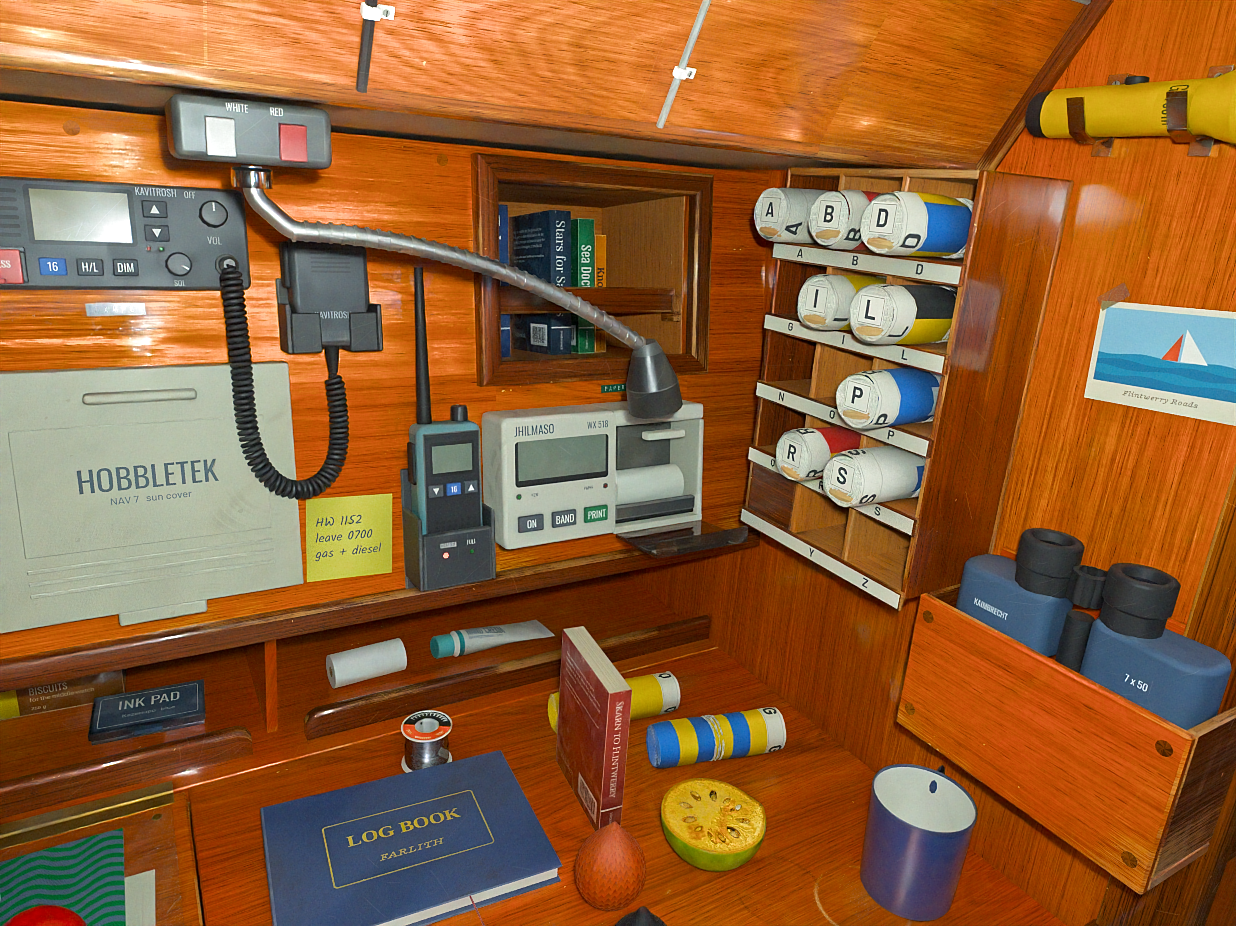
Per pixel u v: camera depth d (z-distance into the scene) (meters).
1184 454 0.570
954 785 0.695
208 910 0.632
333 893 0.634
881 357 0.650
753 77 0.526
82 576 0.607
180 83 0.394
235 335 0.620
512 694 0.929
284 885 0.638
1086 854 0.561
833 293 0.635
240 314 0.619
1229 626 0.547
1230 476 0.547
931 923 0.667
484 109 0.466
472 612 1.101
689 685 0.970
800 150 0.585
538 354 0.893
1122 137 0.585
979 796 0.741
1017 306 0.623
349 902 0.628
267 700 0.815
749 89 0.532
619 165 0.805
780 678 0.965
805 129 0.576
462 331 0.753
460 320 0.750
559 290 0.587
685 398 0.893
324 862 0.662
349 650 0.926
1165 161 0.563
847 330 0.682
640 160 0.899
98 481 0.601
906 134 0.620
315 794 0.758
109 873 0.655
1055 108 0.577
